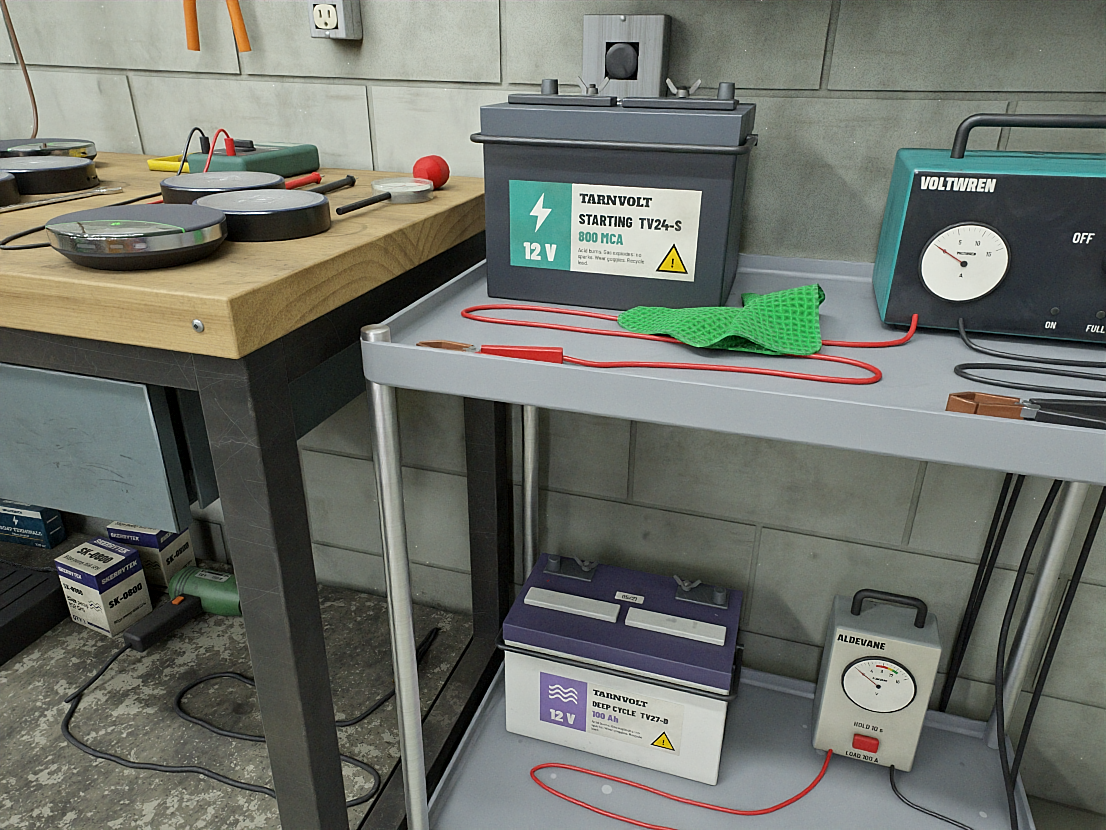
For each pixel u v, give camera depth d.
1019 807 1.053
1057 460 0.550
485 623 1.337
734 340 0.726
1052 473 0.555
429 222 0.850
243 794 1.072
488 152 0.814
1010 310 0.744
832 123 0.954
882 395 0.643
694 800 1.056
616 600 1.118
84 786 1.085
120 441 0.690
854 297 0.897
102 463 0.708
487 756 1.116
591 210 0.806
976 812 1.051
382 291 0.799
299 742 0.777
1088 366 0.704
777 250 1.031
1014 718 1.204
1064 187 0.693
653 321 0.784
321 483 1.434
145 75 1.210
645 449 1.207
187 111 1.209
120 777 1.097
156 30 1.170
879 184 0.965
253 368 0.617
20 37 1.244
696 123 0.743
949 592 1.153
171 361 0.631
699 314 0.756
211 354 0.587
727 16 0.942
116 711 1.203
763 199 1.011
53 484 0.739
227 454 0.651
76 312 0.609
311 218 0.739
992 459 0.563
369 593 1.511
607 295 0.838
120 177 1.035
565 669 1.071
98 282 0.593
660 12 0.961
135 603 1.375
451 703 1.218
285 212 0.718
